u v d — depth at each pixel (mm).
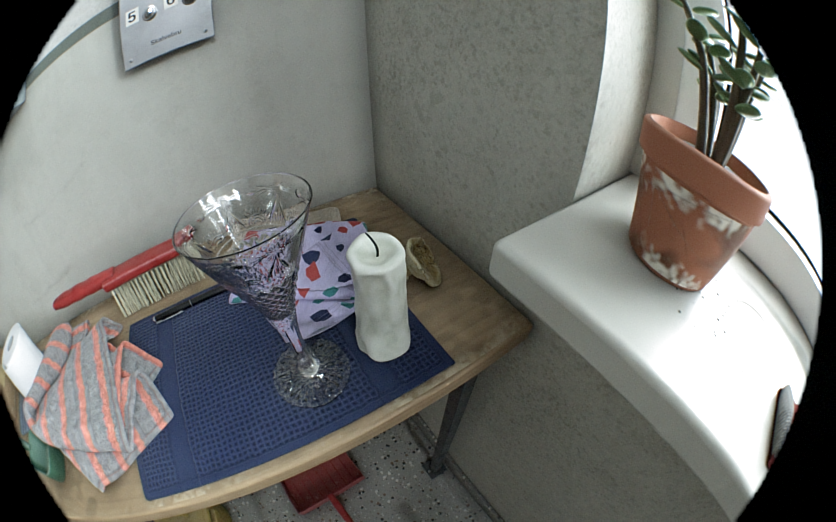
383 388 269
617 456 255
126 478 170
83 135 221
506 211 302
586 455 304
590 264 168
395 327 270
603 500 287
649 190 145
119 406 209
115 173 283
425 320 329
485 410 513
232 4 251
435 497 795
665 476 189
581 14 142
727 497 54
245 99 344
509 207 296
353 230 387
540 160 240
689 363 110
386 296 238
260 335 313
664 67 180
